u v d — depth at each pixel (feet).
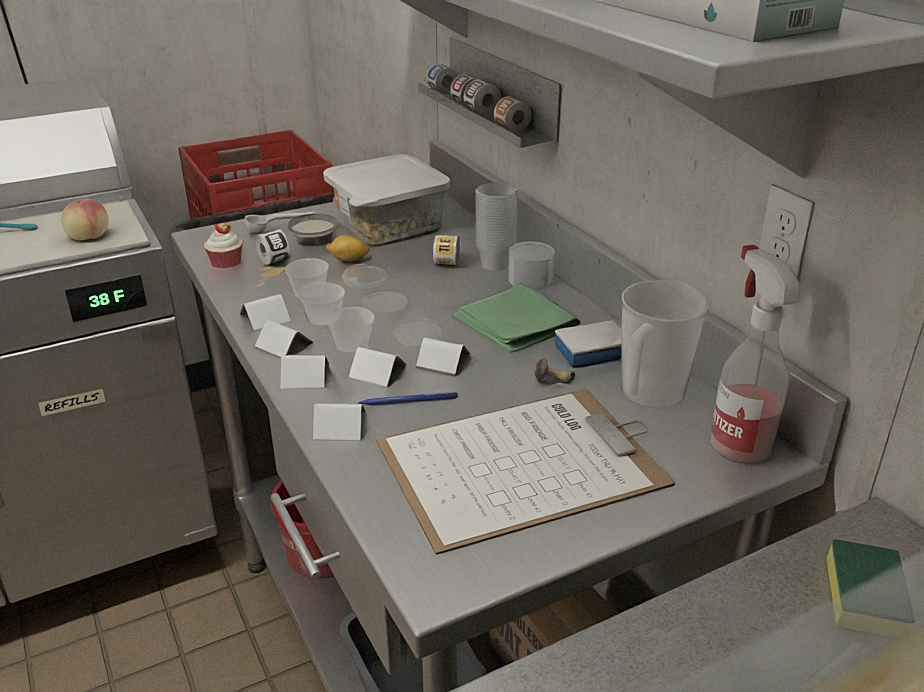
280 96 8.437
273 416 4.223
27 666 6.424
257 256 5.481
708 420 4.021
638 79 4.288
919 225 3.134
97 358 5.793
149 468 6.363
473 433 3.908
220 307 4.923
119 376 5.925
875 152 3.219
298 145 8.366
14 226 5.717
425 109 6.488
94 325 5.681
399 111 6.914
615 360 4.456
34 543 6.197
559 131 5.005
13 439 5.773
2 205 5.985
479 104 5.360
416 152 6.820
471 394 4.197
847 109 3.280
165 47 7.750
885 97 3.128
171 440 6.344
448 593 3.135
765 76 2.560
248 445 7.409
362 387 4.247
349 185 5.560
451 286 5.141
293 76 8.408
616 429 3.897
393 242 5.659
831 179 3.422
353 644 5.092
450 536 3.356
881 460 3.544
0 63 7.208
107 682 6.303
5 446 5.769
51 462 5.976
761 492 3.613
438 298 5.016
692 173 4.112
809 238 3.591
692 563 4.893
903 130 3.098
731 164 3.876
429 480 3.635
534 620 4.847
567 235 5.052
